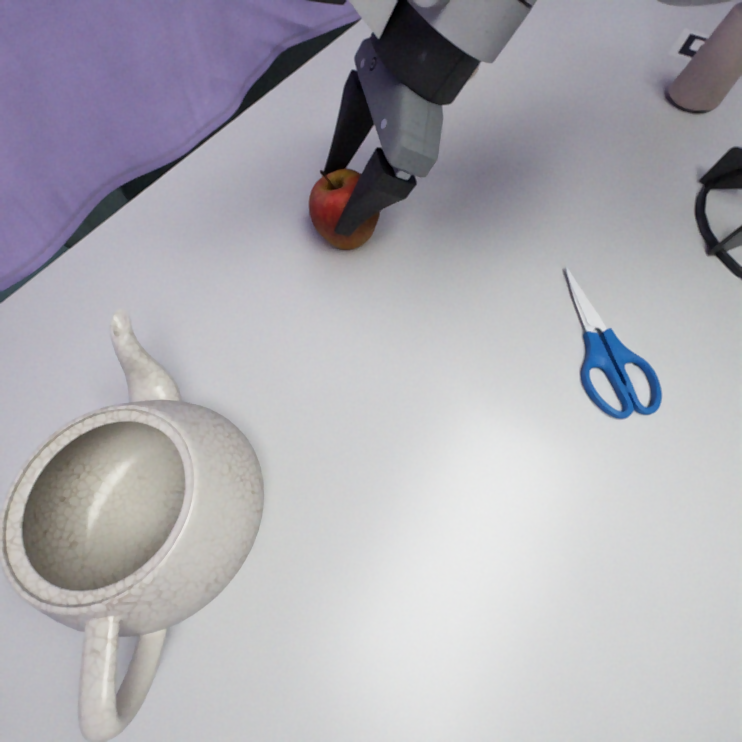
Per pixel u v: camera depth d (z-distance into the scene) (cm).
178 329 31.4
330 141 41.4
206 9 35.4
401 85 21.8
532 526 25.1
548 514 25.4
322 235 32.6
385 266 34.1
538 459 26.9
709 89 40.9
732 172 36.2
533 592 23.5
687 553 24.4
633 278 33.6
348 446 27.3
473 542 24.7
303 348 30.7
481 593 23.5
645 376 29.6
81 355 30.4
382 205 26.9
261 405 28.6
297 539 24.7
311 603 23.2
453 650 22.2
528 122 42.7
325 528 25.0
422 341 30.9
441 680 21.7
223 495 19.4
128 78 32.5
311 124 42.6
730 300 32.6
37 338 31.1
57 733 20.7
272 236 35.6
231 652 22.2
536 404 28.6
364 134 30.0
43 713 21.1
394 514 25.4
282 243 35.3
